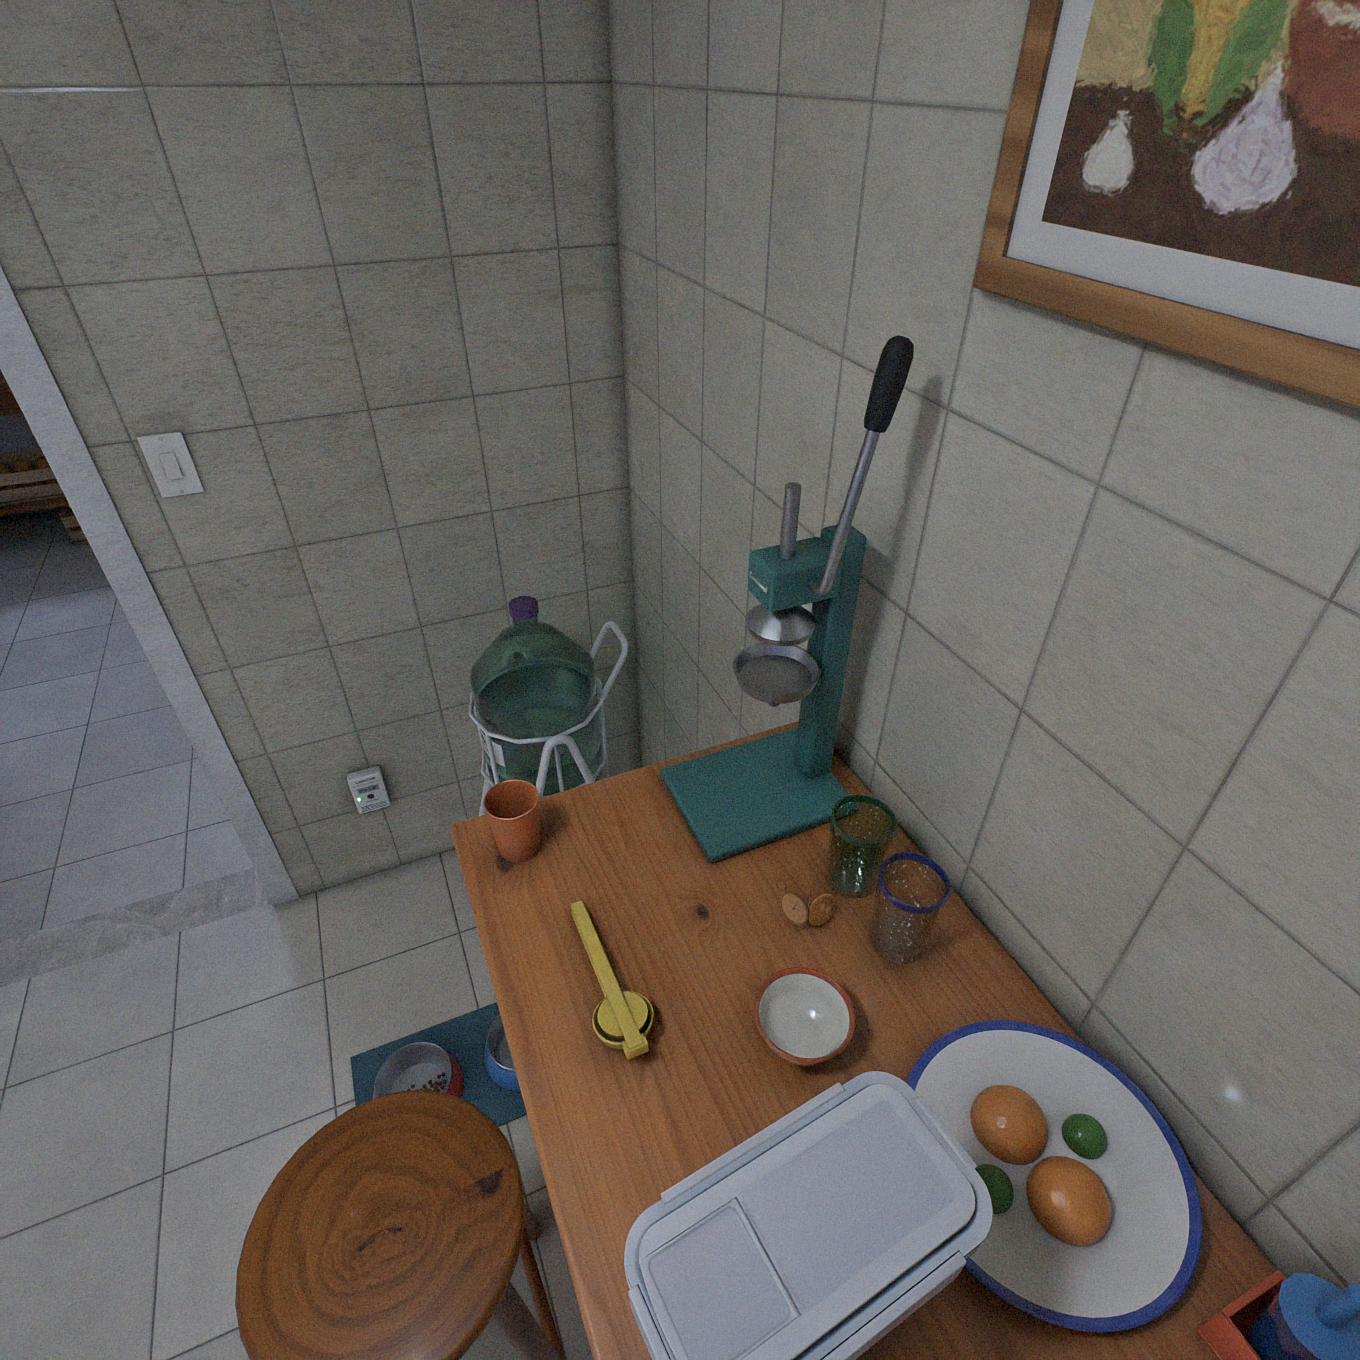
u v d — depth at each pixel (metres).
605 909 0.994
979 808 0.938
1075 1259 0.698
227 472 1.496
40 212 1.194
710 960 0.938
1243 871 0.643
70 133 1.160
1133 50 0.553
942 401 0.828
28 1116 1.706
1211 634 0.618
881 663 1.055
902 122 0.784
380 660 1.848
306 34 1.201
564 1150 0.775
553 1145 0.779
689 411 1.427
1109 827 0.762
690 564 1.608
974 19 0.679
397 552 1.717
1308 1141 0.649
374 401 1.529
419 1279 0.918
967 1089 0.812
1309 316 0.495
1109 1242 0.709
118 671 2.937
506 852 1.038
